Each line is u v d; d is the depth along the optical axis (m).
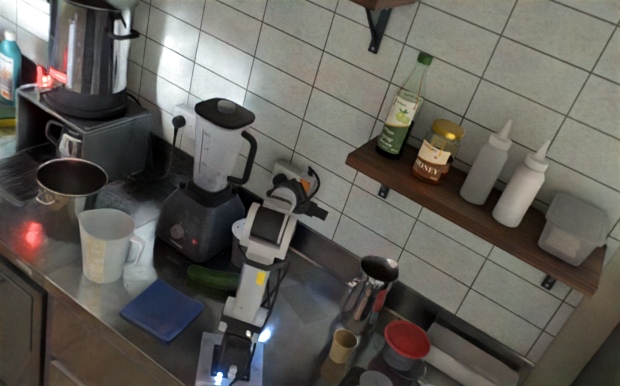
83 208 1.468
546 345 1.441
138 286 1.461
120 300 1.406
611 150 1.213
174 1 1.680
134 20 1.787
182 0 1.664
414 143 1.440
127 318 1.366
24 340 1.609
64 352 1.541
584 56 1.179
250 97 1.656
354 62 1.450
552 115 1.250
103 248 1.361
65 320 1.482
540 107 1.257
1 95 2.014
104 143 1.678
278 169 1.648
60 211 1.453
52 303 1.488
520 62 1.247
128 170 1.836
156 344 1.326
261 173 1.731
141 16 1.766
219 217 1.565
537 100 1.256
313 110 1.561
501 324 1.487
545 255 1.166
